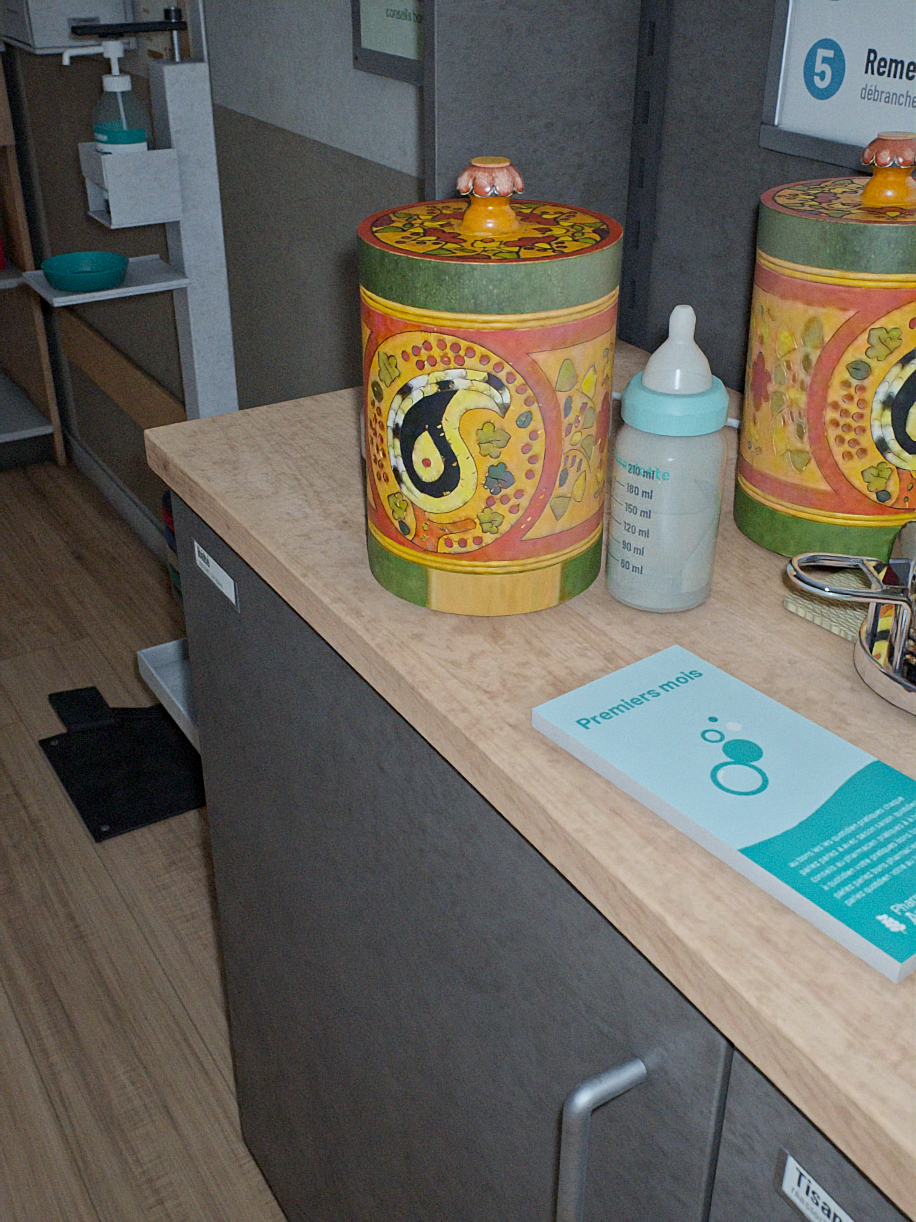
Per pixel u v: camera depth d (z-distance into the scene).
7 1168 1.460
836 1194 0.487
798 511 0.765
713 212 1.020
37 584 2.630
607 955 0.589
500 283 0.632
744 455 0.797
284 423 0.975
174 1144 1.486
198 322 1.796
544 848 0.591
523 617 0.725
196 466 0.905
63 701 2.000
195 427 0.967
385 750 0.752
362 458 0.918
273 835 0.985
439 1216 0.882
